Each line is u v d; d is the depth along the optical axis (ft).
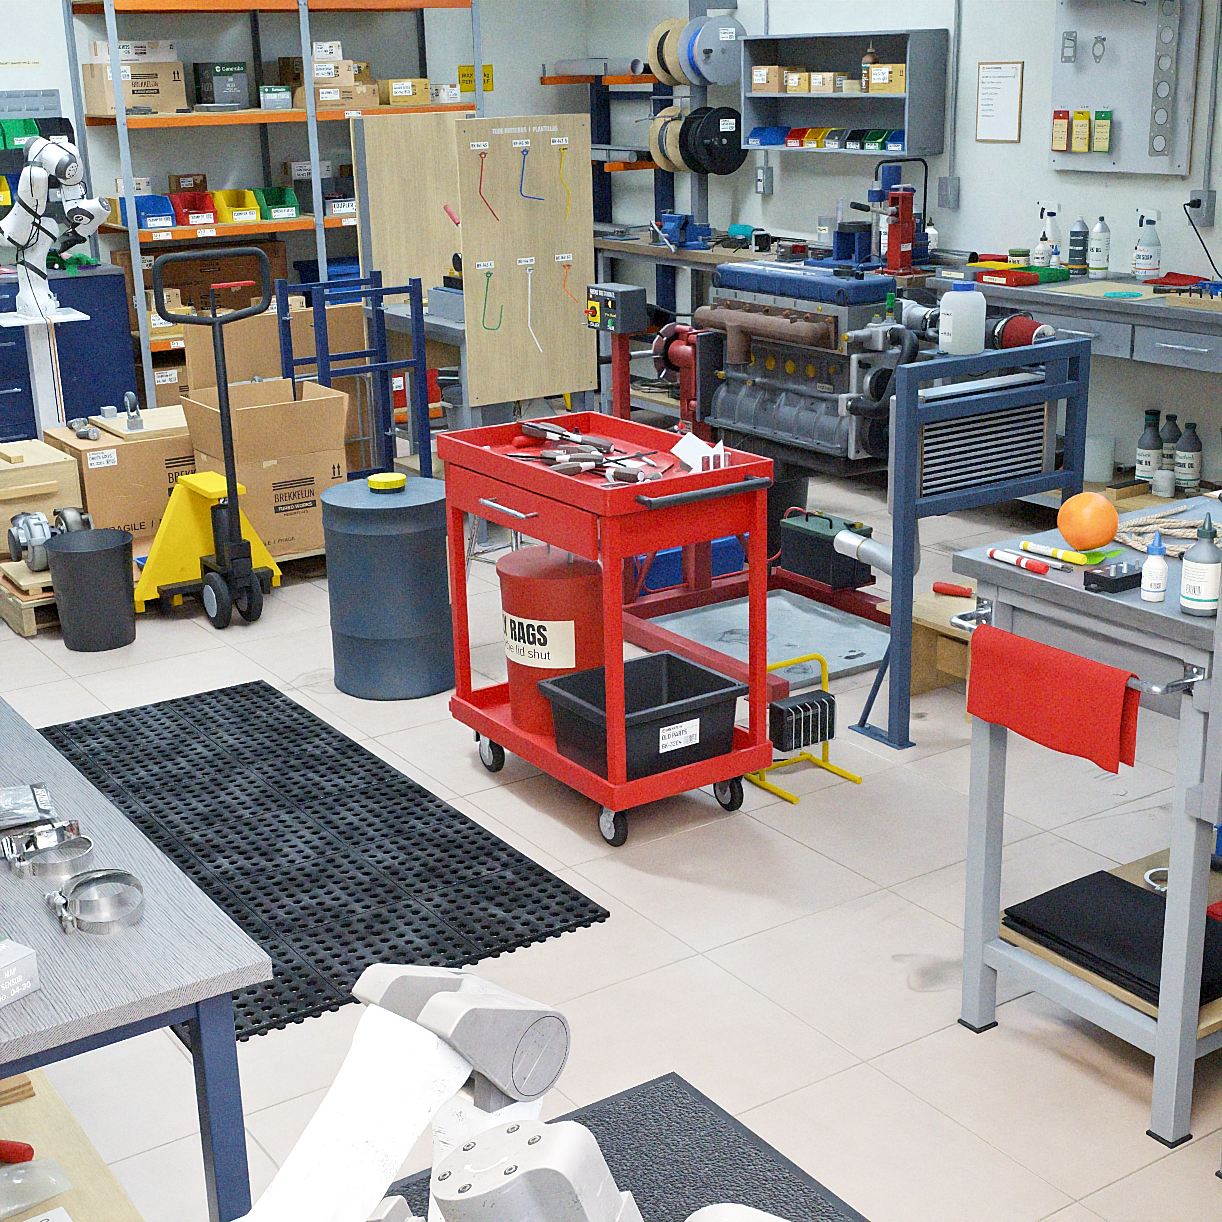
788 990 11.217
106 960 6.392
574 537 12.611
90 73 25.455
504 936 11.914
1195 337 18.659
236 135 27.273
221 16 26.722
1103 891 10.706
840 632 18.020
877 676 15.134
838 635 17.930
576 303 21.571
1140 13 20.620
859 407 15.594
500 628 18.469
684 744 13.349
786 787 14.296
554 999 11.184
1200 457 20.426
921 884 12.585
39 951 6.471
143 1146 9.793
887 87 23.590
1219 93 20.084
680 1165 9.456
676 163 27.103
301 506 19.985
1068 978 10.089
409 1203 9.204
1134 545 9.873
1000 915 10.705
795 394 16.570
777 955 11.652
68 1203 8.244
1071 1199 9.136
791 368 16.527
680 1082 10.234
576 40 30.127
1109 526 9.627
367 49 28.111
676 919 12.170
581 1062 10.479
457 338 21.220
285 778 14.661
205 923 6.644
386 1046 3.653
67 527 18.882
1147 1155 9.480
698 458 13.286
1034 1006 10.960
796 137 25.530
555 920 12.110
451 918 12.222
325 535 16.397
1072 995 9.967
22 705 16.613
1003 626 9.957
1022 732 9.420
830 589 18.552
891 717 15.030
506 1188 2.463
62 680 17.260
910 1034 10.684
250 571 18.433
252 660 17.708
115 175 26.408
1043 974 10.139
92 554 17.711
